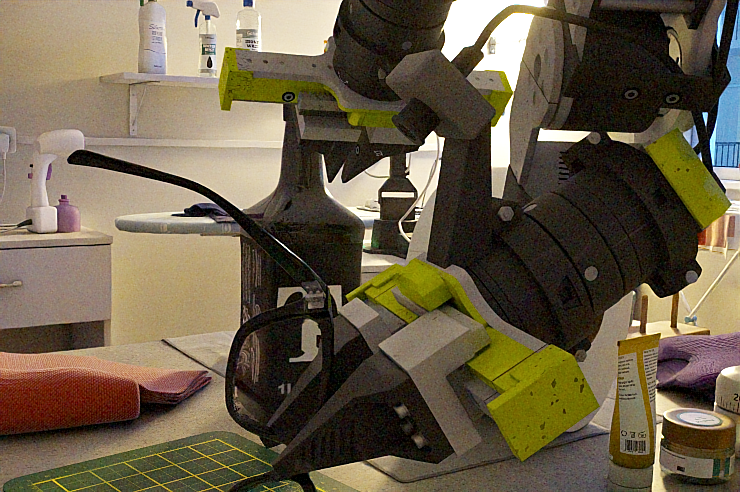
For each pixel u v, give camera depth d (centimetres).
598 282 35.5
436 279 34.8
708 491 58.6
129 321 273.8
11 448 63.3
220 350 93.4
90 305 228.0
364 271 202.6
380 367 33.3
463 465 62.2
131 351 92.6
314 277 37.0
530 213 36.7
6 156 248.2
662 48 37.1
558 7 37.8
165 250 277.5
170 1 268.7
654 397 57.4
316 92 53.9
